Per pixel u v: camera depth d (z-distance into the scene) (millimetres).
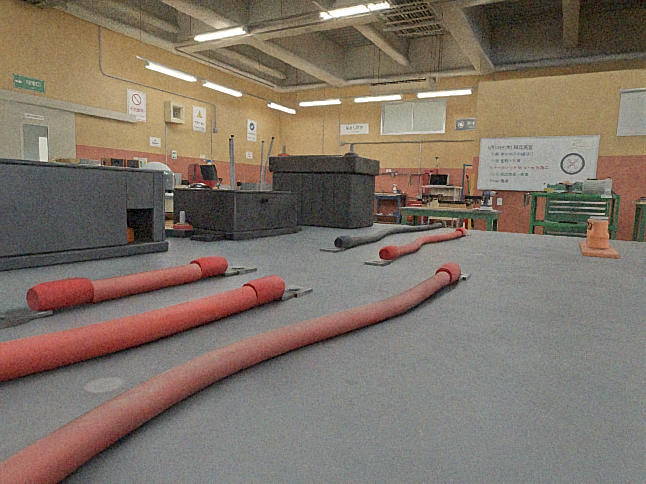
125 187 316
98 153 8574
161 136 9852
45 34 7549
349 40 11691
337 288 237
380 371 128
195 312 158
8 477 66
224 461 83
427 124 11584
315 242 447
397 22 7323
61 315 171
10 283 222
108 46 8570
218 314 169
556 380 126
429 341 156
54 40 7686
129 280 202
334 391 114
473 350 149
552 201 5874
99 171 298
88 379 116
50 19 7599
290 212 526
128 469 80
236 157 12113
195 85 10599
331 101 11156
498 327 176
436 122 11467
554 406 110
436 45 11158
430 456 87
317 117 13105
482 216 5112
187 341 148
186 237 451
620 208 6837
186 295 210
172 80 9987
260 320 174
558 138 7156
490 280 275
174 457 84
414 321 180
